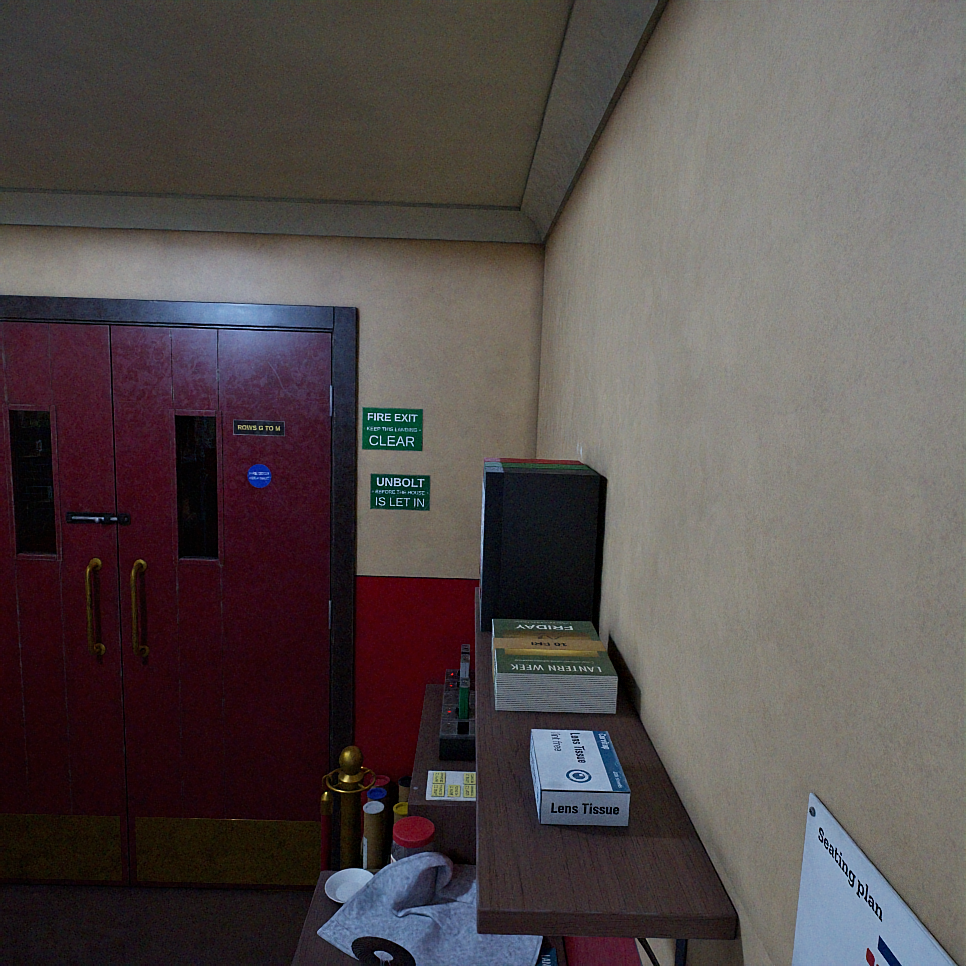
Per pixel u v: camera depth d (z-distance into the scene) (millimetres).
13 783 2592
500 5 1063
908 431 362
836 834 412
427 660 2543
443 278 2364
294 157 1825
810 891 441
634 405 978
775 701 507
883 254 390
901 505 366
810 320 472
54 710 2556
